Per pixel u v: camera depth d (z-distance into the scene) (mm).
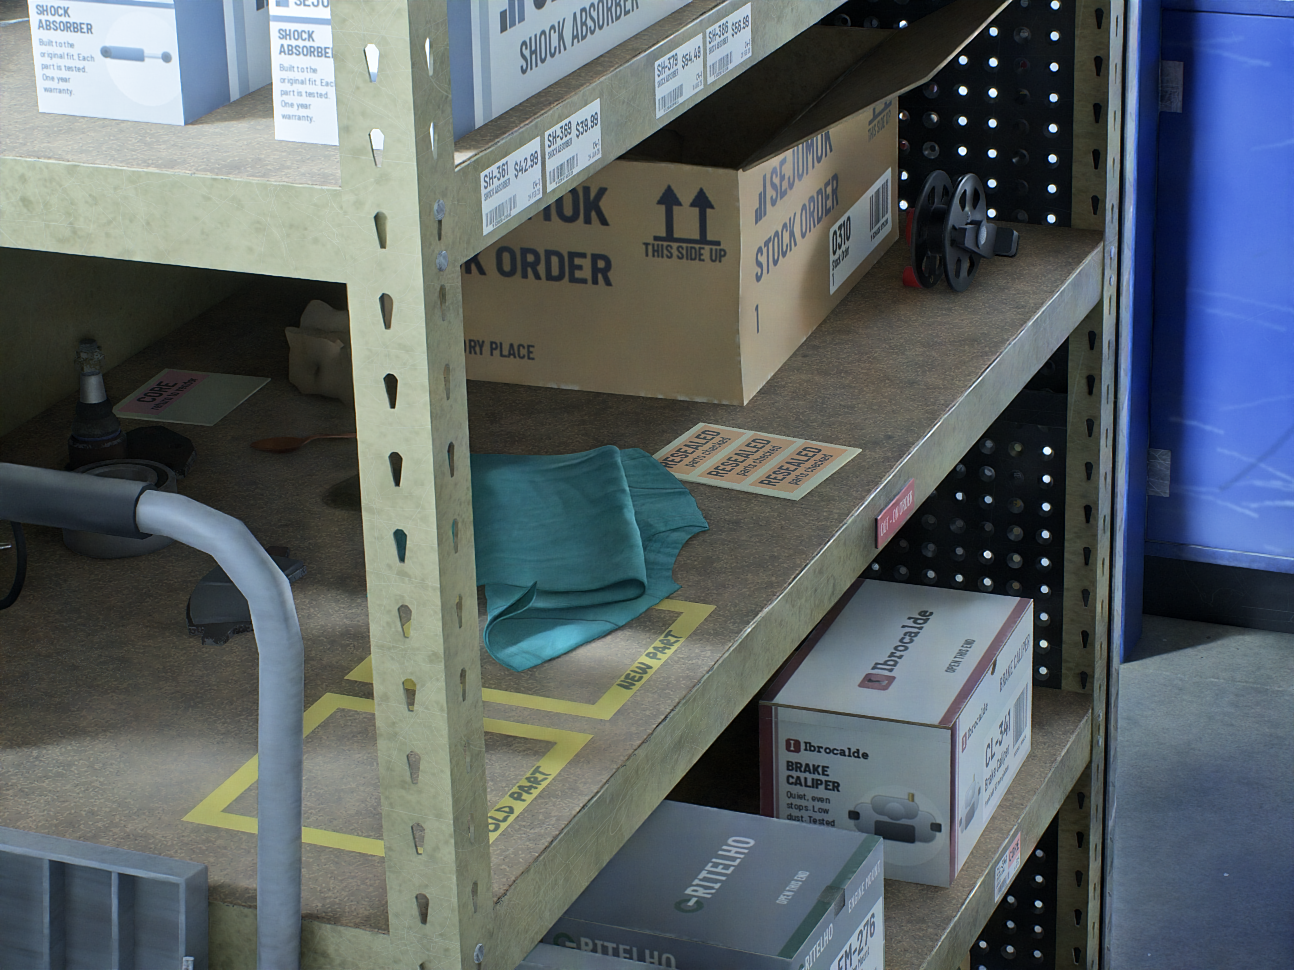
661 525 2075
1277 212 3807
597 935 2193
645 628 1936
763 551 2038
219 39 1586
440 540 1513
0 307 2248
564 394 2311
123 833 1713
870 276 2537
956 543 2815
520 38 1578
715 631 1929
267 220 1487
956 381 2313
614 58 1664
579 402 2295
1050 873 2895
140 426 2276
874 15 2672
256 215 1489
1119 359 2682
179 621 1964
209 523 1578
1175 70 3792
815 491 2128
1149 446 3974
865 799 2473
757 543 2051
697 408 2277
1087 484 2717
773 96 2613
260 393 2331
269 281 2568
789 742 2479
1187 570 4078
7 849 1658
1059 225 2675
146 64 1563
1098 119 2629
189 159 1513
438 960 1597
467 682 1560
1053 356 2718
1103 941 2884
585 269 2283
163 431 2228
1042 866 2896
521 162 1551
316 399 2316
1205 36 3765
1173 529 4001
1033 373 2451
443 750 1551
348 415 2284
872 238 2554
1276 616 4053
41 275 2291
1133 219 3776
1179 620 4102
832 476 2152
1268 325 3860
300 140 1534
